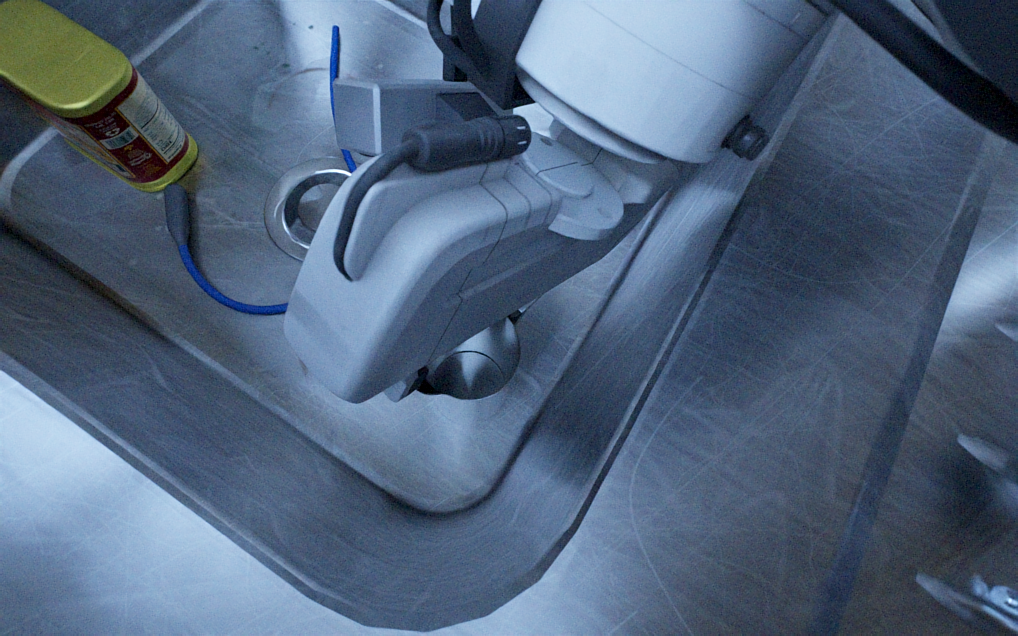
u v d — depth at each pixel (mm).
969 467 152
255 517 145
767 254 164
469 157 130
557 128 223
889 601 139
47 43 307
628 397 156
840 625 136
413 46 430
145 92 325
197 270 347
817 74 191
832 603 134
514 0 135
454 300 161
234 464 179
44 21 312
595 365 250
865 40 197
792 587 133
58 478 131
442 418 332
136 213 366
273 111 401
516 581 132
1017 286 173
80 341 203
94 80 300
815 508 140
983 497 150
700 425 145
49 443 134
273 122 398
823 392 150
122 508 130
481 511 277
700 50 125
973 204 178
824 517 139
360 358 142
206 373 312
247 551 129
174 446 158
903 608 139
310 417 327
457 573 166
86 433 135
